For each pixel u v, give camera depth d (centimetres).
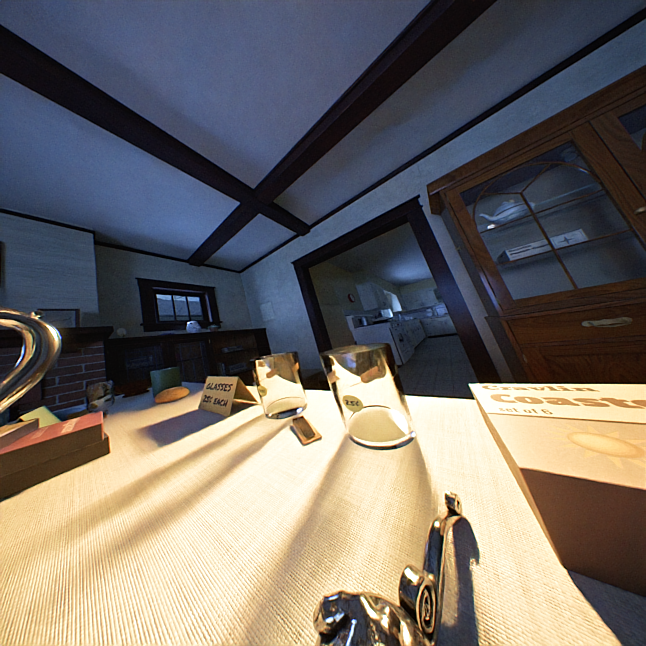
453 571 7.1
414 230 147.4
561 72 102.8
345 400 15.6
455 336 528.7
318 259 209.7
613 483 6.0
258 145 119.6
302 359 227.2
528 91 109.9
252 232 209.4
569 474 6.5
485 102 116.3
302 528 9.6
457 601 6.3
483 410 12.2
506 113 116.1
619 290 74.6
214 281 265.2
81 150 106.8
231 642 6.2
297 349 231.9
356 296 389.8
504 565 7.0
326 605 5.2
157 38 74.0
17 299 124.2
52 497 15.4
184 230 187.8
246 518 10.6
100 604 7.8
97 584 8.6
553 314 79.3
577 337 75.6
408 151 141.2
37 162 109.1
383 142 131.1
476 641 5.5
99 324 149.3
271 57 83.8
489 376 123.1
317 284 276.8
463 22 78.0
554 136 83.3
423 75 98.5
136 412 39.2
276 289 252.5
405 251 340.7
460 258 131.9
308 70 89.7
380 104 102.0
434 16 76.2
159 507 12.5
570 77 101.0
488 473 11.0
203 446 19.9
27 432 21.4
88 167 116.2
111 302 175.2
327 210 193.1
